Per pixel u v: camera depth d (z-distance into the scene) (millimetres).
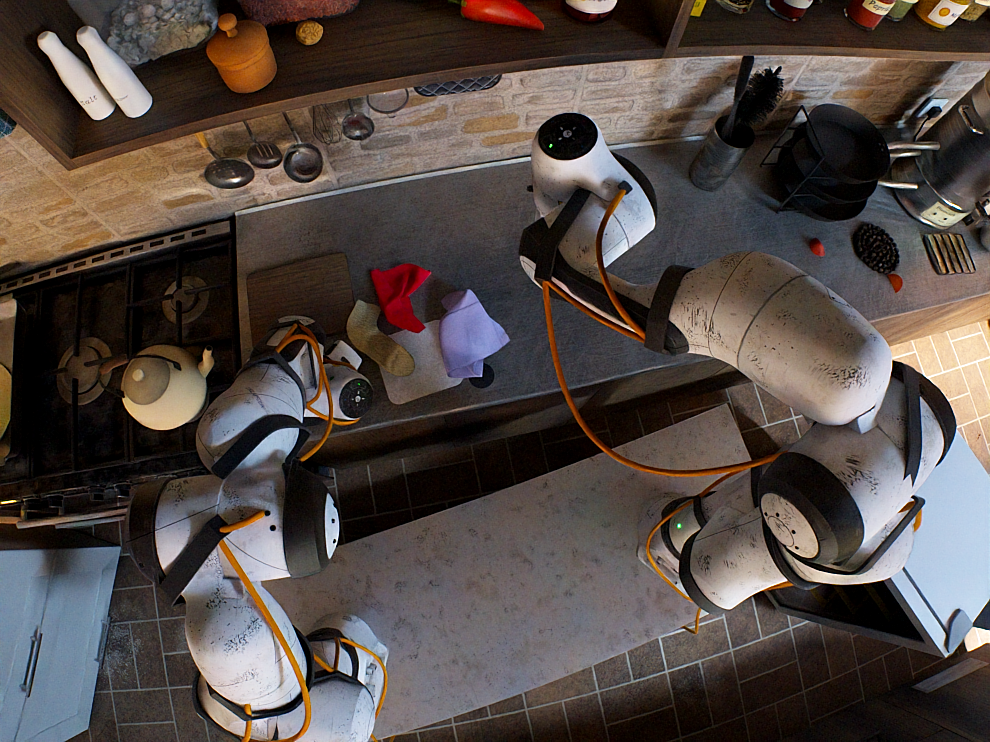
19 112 477
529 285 1221
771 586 673
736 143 1231
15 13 467
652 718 1701
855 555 433
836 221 1299
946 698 1424
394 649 955
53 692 1452
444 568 1004
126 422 1122
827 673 1734
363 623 964
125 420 1123
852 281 1245
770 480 421
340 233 1257
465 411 1268
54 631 1462
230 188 1073
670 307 486
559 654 957
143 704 1665
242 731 580
